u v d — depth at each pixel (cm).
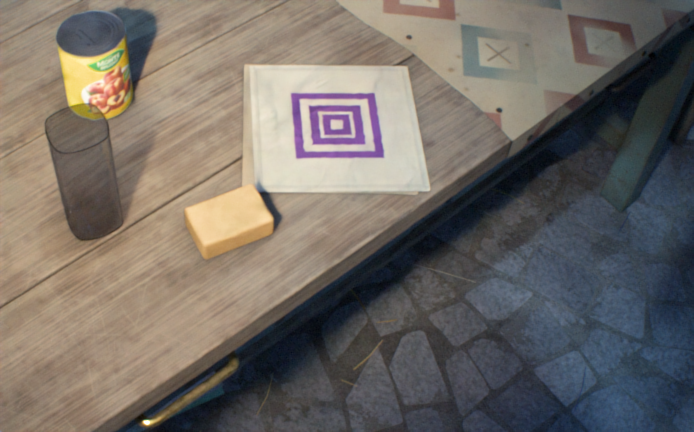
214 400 174.8
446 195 103.8
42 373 90.9
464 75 110.8
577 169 202.5
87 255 98.2
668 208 195.9
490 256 190.0
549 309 183.0
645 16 117.3
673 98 164.1
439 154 104.3
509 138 105.5
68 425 87.9
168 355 91.7
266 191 101.6
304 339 181.2
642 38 114.9
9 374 91.0
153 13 118.0
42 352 92.2
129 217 100.6
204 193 102.1
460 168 103.2
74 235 99.6
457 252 191.2
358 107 108.0
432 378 175.7
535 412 170.8
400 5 117.8
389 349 179.5
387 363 177.9
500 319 182.1
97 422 88.0
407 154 104.1
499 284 186.3
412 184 101.8
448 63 112.0
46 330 93.5
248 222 96.3
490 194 199.1
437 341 180.1
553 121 110.0
